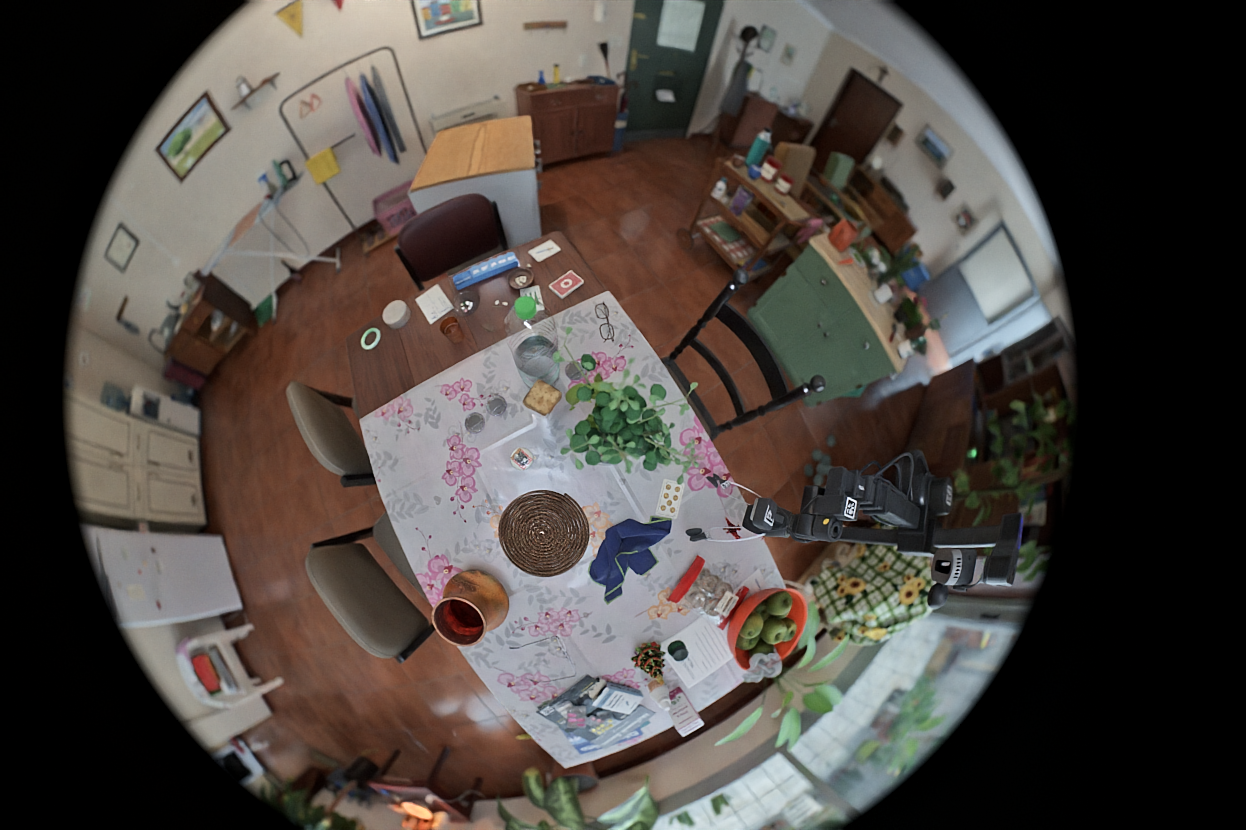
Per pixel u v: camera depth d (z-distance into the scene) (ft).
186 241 2.144
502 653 1.780
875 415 5.038
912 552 0.868
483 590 1.687
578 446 1.450
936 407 4.132
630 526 2.074
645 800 1.214
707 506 2.190
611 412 1.301
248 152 2.174
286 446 4.566
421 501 2.160
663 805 1.309
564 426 2.383
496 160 3.471
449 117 4.609
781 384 2.218
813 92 5.751
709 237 5.398
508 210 4.145
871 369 3.108
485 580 1.762
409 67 3.094
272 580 3.546
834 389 4.034
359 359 2.544
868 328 2.916
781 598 1.554
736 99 5.861
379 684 3.138
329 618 3.511
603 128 6.337
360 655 3.327
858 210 5.377
